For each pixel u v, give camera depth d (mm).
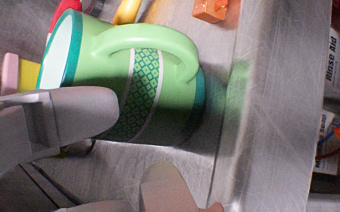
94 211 158
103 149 415
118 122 238
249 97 200
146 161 324
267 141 202
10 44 767
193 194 256
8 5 762
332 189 896
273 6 206
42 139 144
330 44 826
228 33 264
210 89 267
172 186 109
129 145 360
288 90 212
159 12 371
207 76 274
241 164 195
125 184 349
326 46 234
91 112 146
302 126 219
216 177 207
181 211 93
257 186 198
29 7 788
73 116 141
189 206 95
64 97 140
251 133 197
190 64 228
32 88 472
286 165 211
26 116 144
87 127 146
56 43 277
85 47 214
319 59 229
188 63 227
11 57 507
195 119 267
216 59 269
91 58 215
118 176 366
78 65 211
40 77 279
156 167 131
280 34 208
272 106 204
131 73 231
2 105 122
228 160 201
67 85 209
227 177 199
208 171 248
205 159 254
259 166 198
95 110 148
